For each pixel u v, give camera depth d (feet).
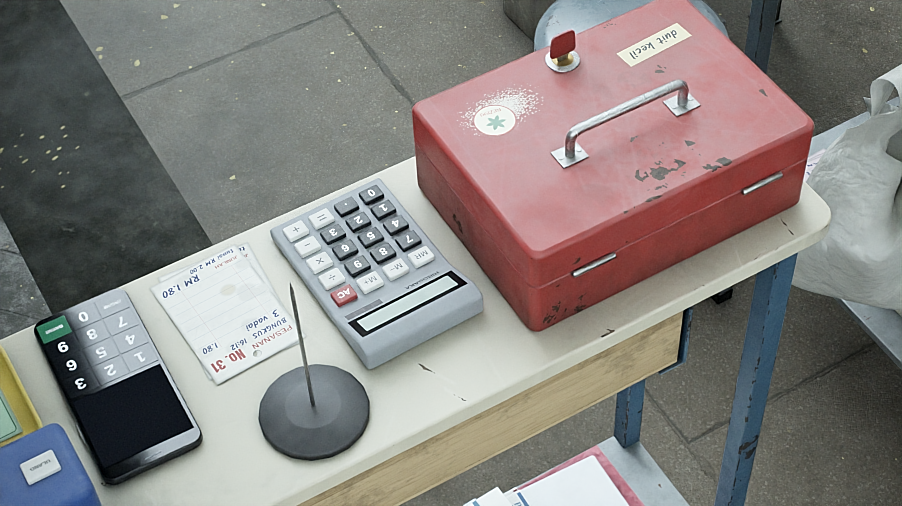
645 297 3.810
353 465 3.540
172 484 3.515
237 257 3.932
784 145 3.744
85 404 3.630
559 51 3.896
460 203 3.808
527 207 3.619
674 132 3.757
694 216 3.751
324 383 3.636
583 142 3.746
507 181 3.674
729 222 3.857
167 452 3.538
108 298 3.832
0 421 3.624
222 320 3.805
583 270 3.631
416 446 3.854
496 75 3.905
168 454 3.539
